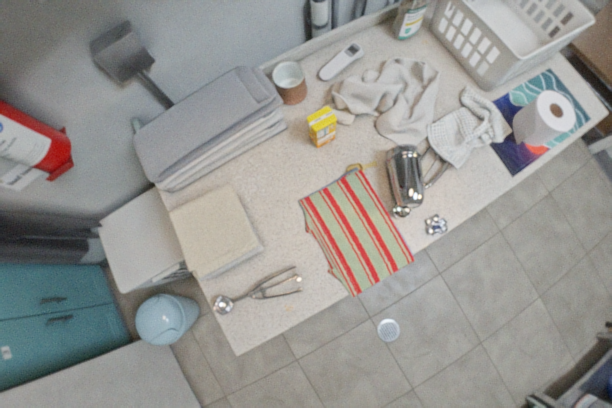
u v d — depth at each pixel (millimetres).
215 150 616
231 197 567
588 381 1088
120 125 748
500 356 1337
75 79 544
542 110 577
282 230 655
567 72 709
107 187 958
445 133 675
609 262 1393
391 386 1348
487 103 654
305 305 614
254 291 619
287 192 675
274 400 1366
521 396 1274
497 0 779
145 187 1107
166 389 1190
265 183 683
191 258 542
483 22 569
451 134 672
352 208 648
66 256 993
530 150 660
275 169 690
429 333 1397
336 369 1387
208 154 614
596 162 1538
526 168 652
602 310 1334
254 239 537
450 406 1299
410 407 1314
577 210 1481
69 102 583
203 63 725
